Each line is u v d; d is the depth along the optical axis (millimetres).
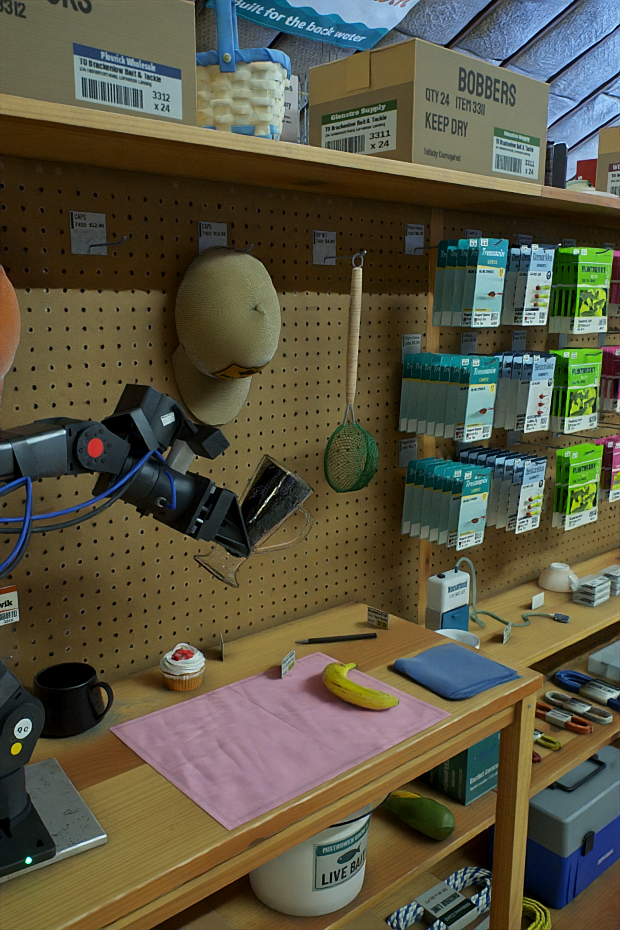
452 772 1596
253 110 1046
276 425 1369
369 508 1554
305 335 1380
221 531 1017
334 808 1007
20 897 783
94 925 770
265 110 1049
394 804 1521
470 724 1144
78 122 833
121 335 1153
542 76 5829
